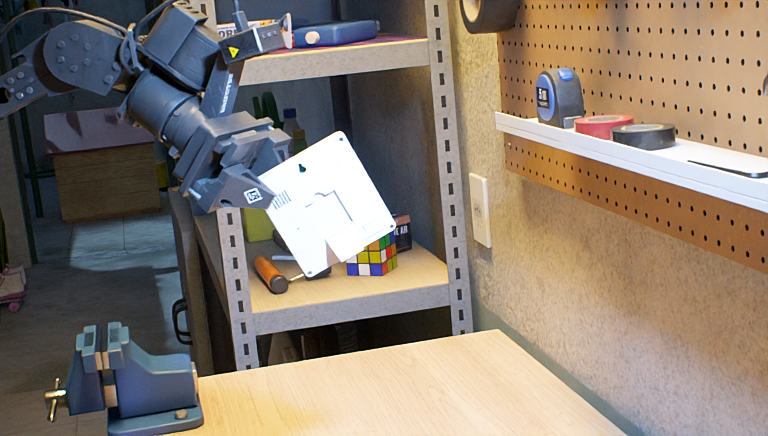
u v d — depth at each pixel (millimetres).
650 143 1060
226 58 981
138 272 6306
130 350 1523
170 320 5282
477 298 1983
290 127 2986
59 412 4195
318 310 1895
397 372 1653
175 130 1019
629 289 1344
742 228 1026
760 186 806
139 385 1524
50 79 1035
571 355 1566
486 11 1474
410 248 2202
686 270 1194
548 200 1569
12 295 5691
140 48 1015
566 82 1253
